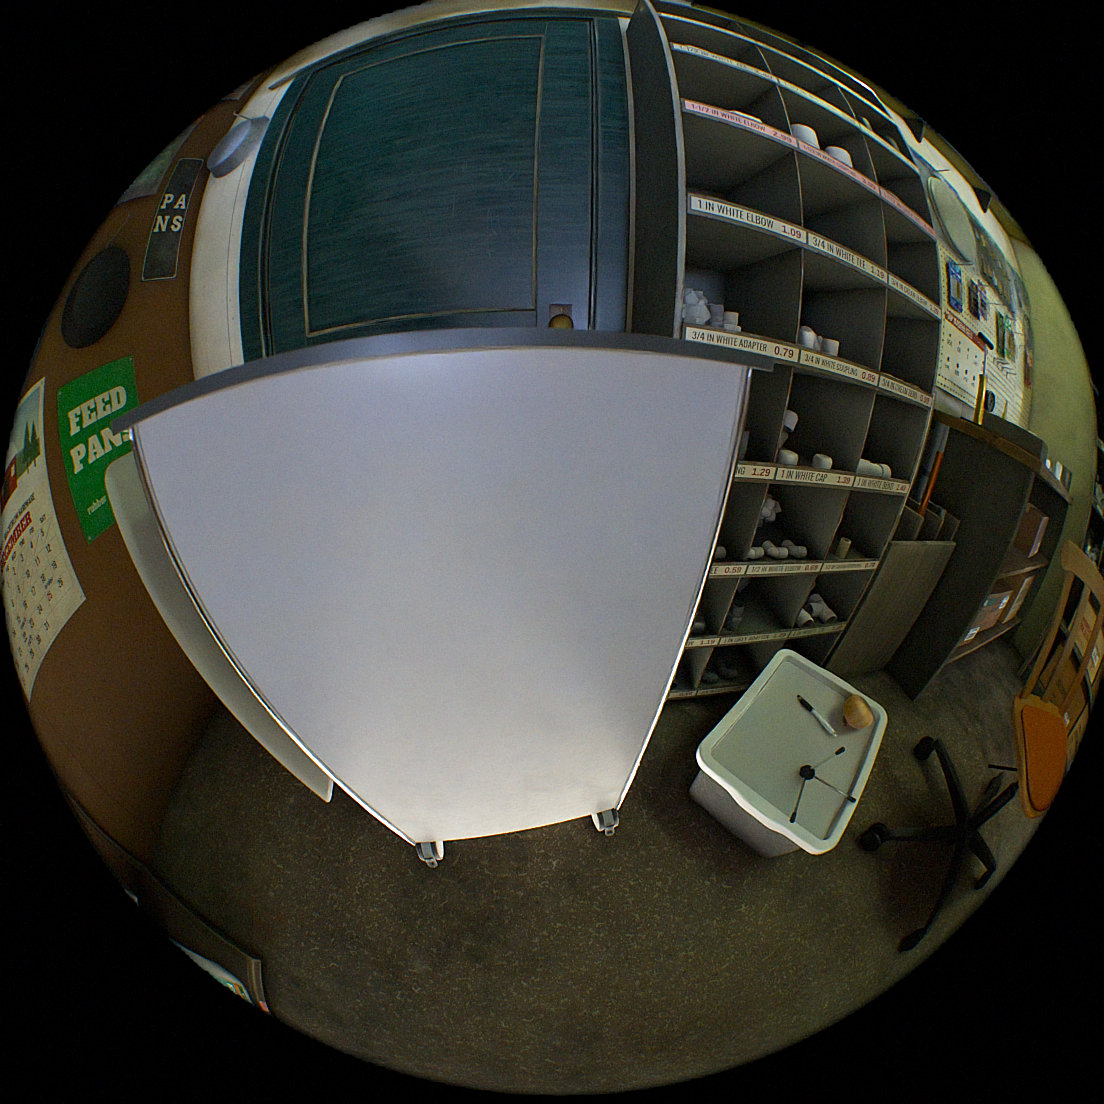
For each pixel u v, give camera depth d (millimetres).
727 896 435
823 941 250
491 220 553
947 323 536
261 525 170
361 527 190
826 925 287
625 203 514
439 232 558
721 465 234
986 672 734
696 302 522
